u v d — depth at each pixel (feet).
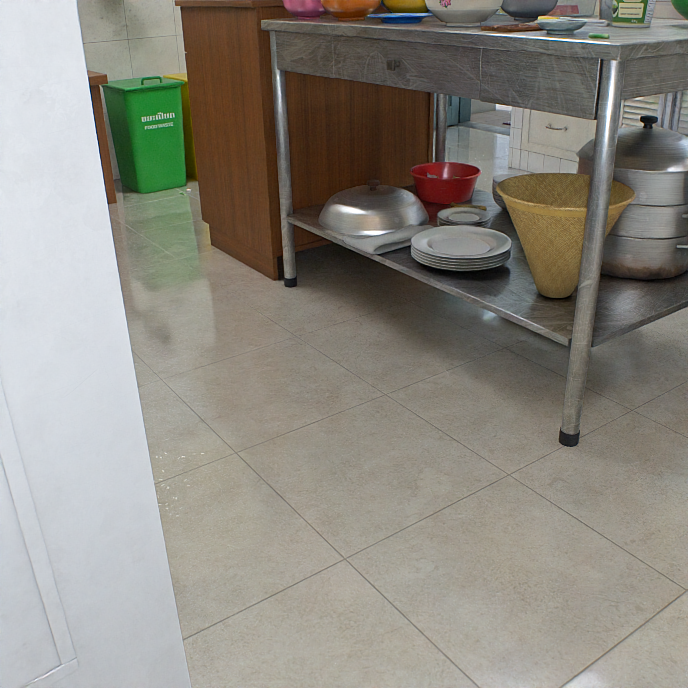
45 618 2.559
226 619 3.857
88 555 2.602
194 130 8.723
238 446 5.284
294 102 7.485
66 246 2.198
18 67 1.946
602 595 3.928
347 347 6.623
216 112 8.118
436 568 4.154
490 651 3.627
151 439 5.389
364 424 5.498
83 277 2.267
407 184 8.710
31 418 2.293
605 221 4.472
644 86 4.291
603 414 5.527
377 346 6.625
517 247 6.514
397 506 4.648
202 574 4.156
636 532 4.360
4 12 1.878
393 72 5.594
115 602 2.753
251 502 4.720
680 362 6.211
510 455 5.099
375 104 8.055
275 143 7.527
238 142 7.887
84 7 11.154
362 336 6.813
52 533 2.473
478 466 4.997
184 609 3.924
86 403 2.410
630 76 4.186
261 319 7.203
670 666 3.499
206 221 9.139
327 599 3.968
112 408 2.484
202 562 4.242
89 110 2.115
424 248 6.068
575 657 3.573
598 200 4.403
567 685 3.431
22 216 2.081
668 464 4.946
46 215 2.127
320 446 5.259
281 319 7.191
